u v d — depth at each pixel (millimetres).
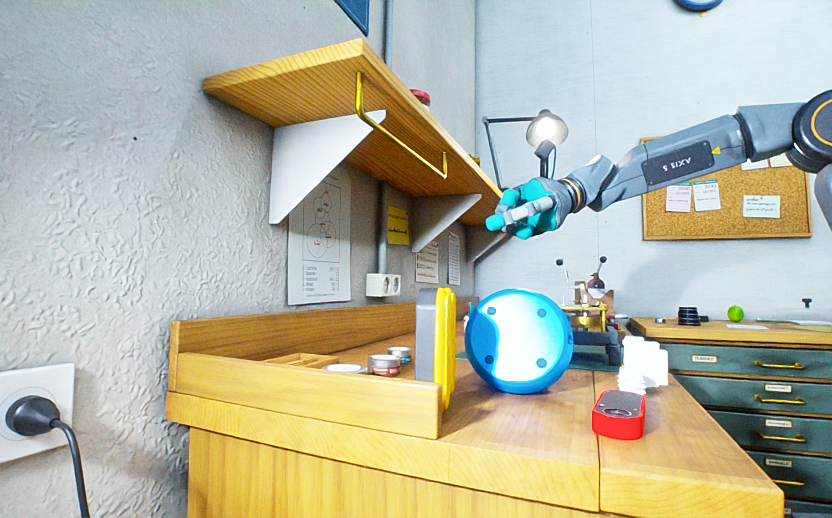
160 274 516
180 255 543
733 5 1654
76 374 423
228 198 620
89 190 439
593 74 1851
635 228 1732
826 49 1517
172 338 512
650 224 1701
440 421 380
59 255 411
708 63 1675
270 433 441
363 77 521
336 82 545
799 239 1506
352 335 895
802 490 1085
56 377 395
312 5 818
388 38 1099
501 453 348
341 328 855
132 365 479
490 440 374
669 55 1736
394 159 884
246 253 652
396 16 1193
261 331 643
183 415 494
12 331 372
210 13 589
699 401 1204
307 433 423
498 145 1993
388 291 1027
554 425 417
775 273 1527
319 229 831
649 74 1761
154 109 510
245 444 478
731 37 1649
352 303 947
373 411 397
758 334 1143
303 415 427
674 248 1669
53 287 405
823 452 1075
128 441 471
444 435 385
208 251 585
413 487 395
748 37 1625
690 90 1694
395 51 1183
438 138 751
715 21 1676
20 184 380
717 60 1663
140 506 480
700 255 1631
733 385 1174
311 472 441
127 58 477
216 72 600
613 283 1746
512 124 1975
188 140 556
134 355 482
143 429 489
